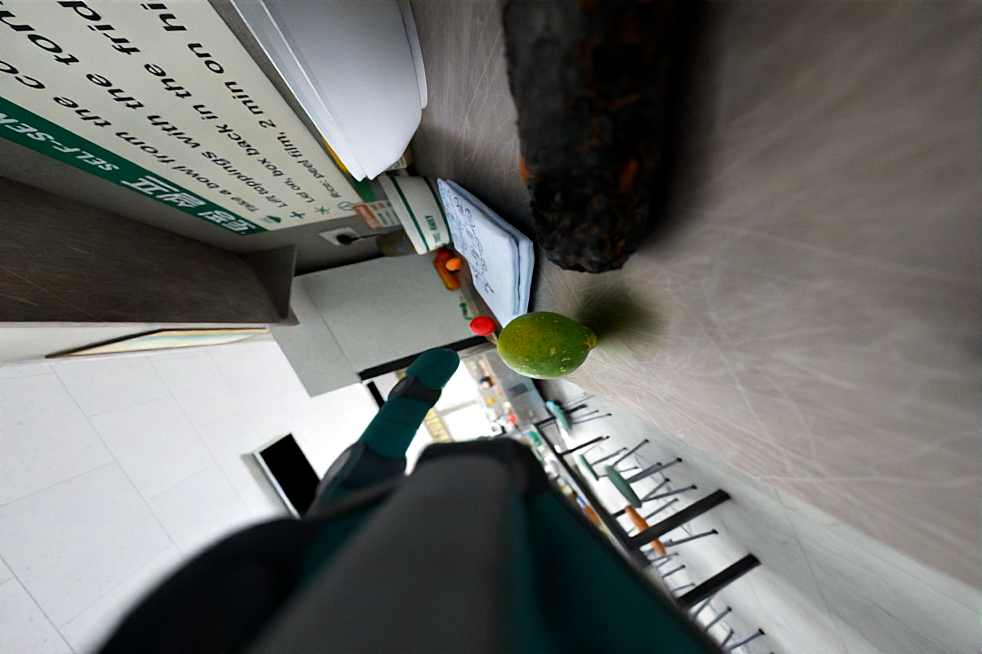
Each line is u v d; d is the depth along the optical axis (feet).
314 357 2.492
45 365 3.108
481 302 1.546
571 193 0.191
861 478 0.165
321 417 7.227
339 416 8.021
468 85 0.385
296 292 2.468
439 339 2.737
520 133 0.215
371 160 0.591
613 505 12.757
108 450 3.238
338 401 8.369
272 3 0.317
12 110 0.762
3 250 0.848
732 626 6.571
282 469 5.248
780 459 0.212
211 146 1.048
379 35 0.409
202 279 1.518
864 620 2.977
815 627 3.784
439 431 15.257
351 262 2.820
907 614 2.508
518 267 0.483
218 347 5.297
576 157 0.168
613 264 0.232
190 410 4.303
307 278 2.489
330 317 2.526
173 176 1.133
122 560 2.925
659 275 0.233
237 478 4.454
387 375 13.696
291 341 2.454
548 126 0.178
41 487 2.681
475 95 0.381
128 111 0.847
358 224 2.038
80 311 0.950
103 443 3.229
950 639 2.278
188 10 0.667
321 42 0.366
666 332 0.260
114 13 0.637
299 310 2.472
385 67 0.443
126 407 3.590
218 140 1.031
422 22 0.423
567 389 9.985
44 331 2.319
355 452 0.212
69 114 0.810
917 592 2.335
